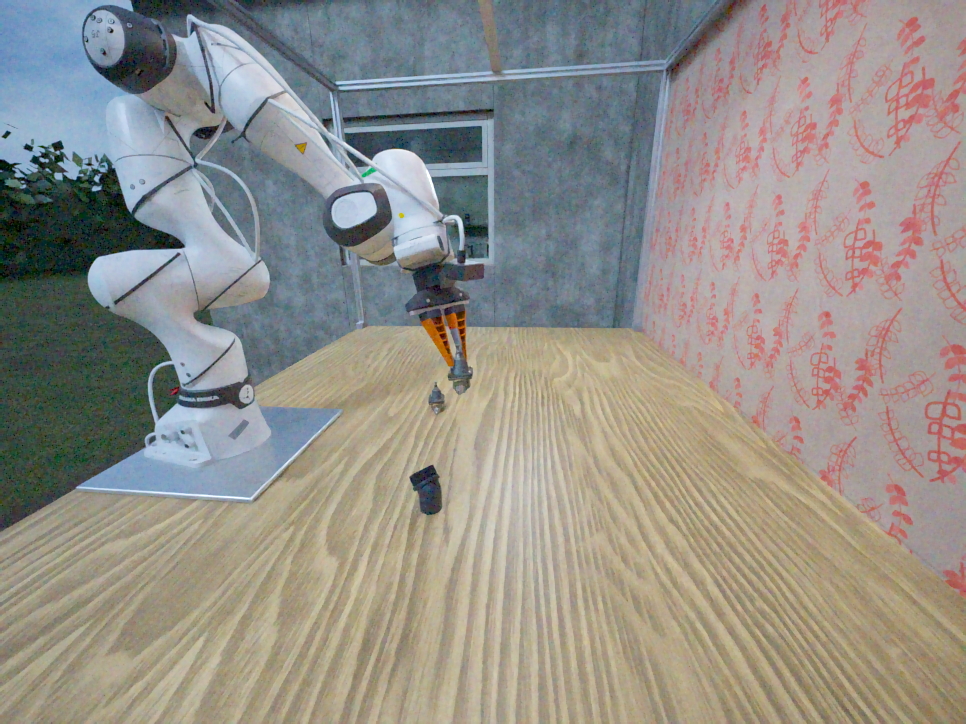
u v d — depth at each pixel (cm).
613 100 233.2
